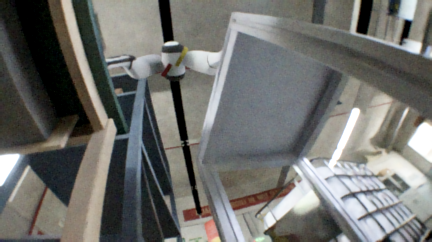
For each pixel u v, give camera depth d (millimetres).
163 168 1284
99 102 404
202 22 2782
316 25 183
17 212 2197
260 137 618
